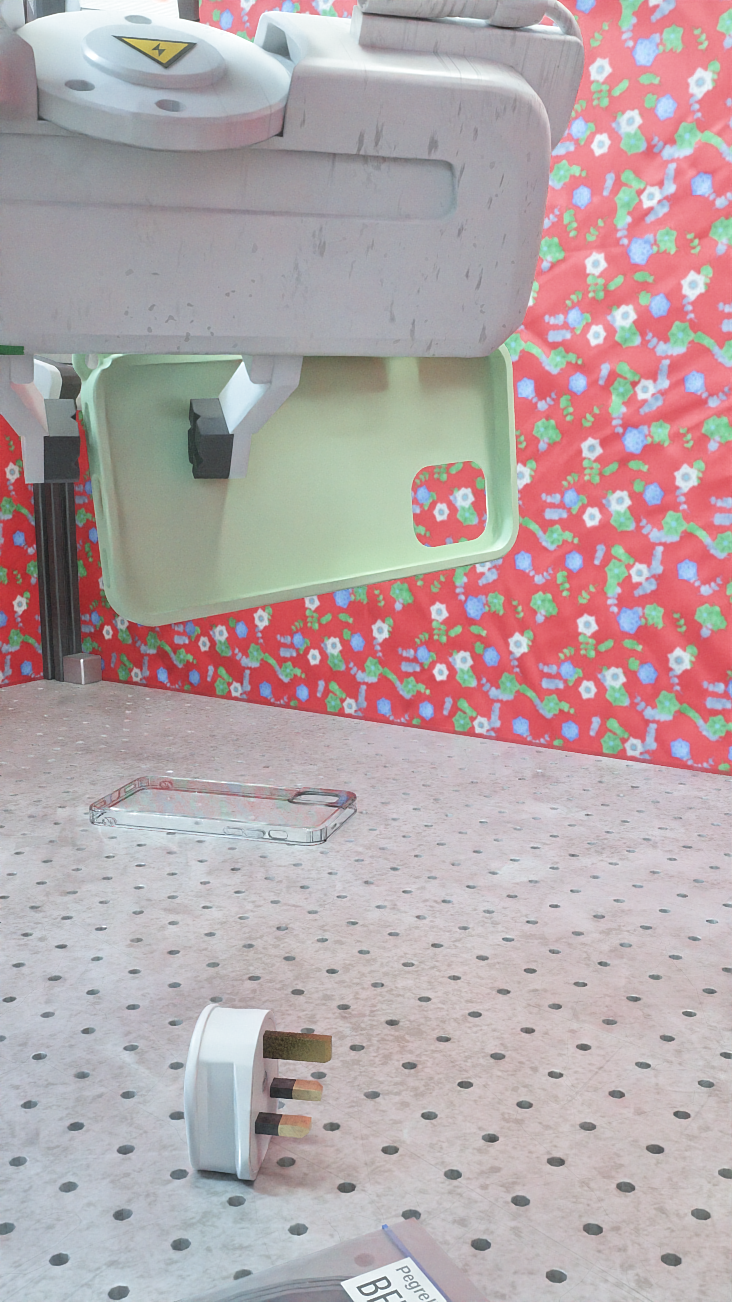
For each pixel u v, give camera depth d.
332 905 0.626
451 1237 0.362
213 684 1.141
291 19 0.273
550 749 0.942
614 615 0.896
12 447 1.180
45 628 1.224
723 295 0.815
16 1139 0.415
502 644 0.954
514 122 0.277
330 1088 0.447
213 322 0.293
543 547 0.921
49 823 0.765
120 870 0.679
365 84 0.262
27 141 0.253
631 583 0.884
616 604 0.893
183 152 0.248
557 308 0.886
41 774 0.879
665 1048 0.475
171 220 0.272
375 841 0.726
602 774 0.870
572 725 0.929
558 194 0.872
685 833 0.737
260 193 0.275
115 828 0.754
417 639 1.000
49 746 0.961
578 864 0.684
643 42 0.821
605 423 0.877
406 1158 0.403
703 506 0.845
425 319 0.309
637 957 0.560
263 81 0.265
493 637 0.958
